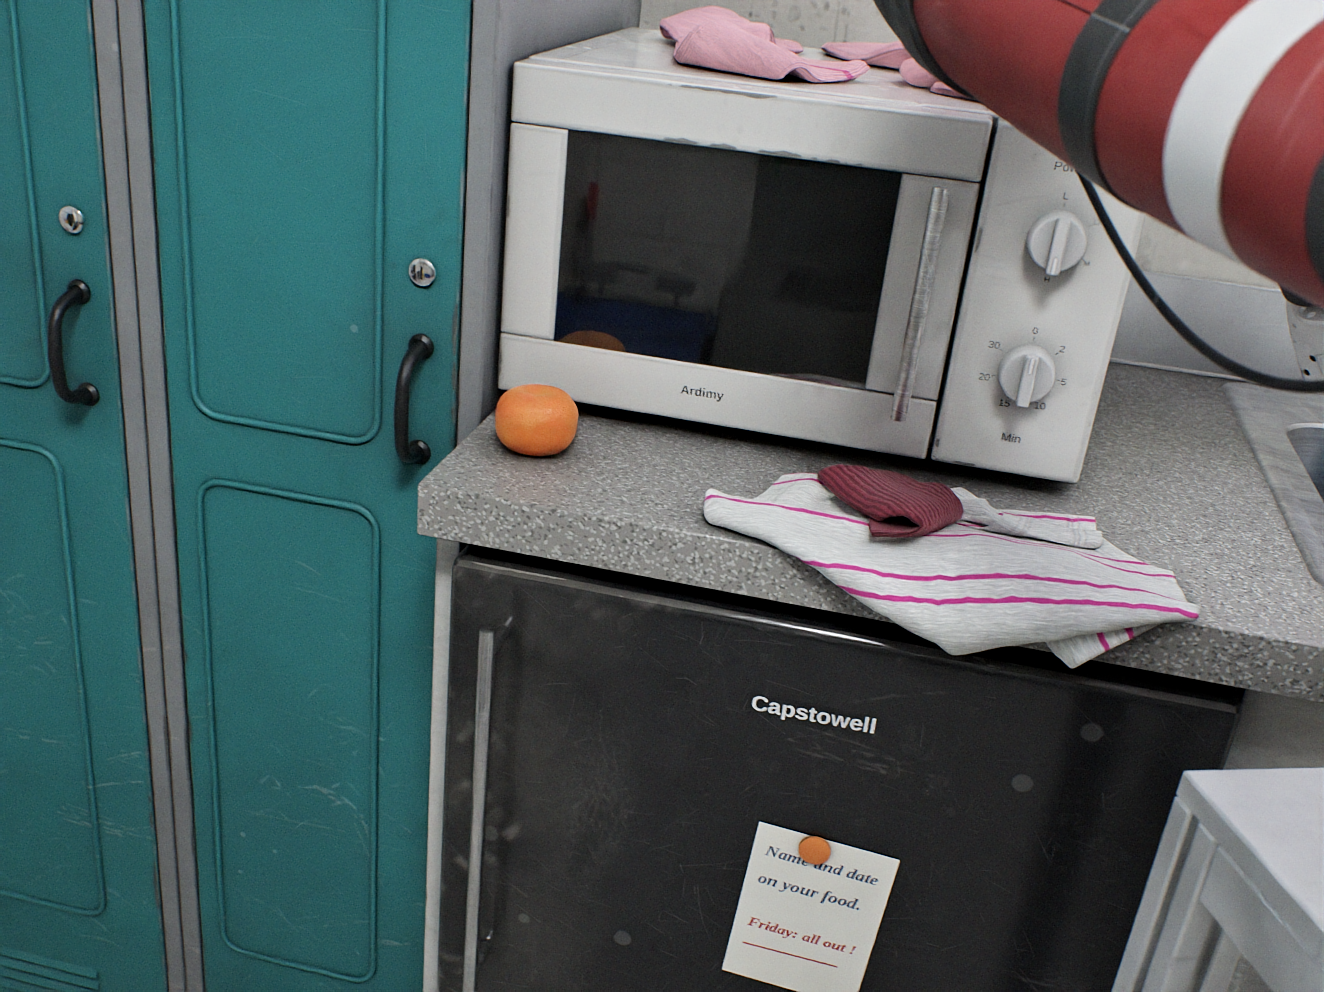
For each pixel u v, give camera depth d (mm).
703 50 1034
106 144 1088
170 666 1295
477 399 1105
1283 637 880
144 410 1185
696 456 1072
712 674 987
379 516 1173
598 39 1189
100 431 1203
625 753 1033
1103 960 1010
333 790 1312
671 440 1098
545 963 1140
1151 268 1370
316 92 1030
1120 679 925
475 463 1021
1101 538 966
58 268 1145
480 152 1020
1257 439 1216
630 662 999
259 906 1400
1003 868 997
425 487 978
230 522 1211
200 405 1165
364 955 1394
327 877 1361
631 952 1113
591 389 1106
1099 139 562
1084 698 927
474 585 1002
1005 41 606
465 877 1121
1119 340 1399
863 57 1180
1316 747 945
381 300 1087
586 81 1006
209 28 1029
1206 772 727
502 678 1031
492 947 1146
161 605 1268
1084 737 939
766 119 988
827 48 1233
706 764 1020
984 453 1053
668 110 1001
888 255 1009
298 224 1078
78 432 1209
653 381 1091
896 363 1040
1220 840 695
